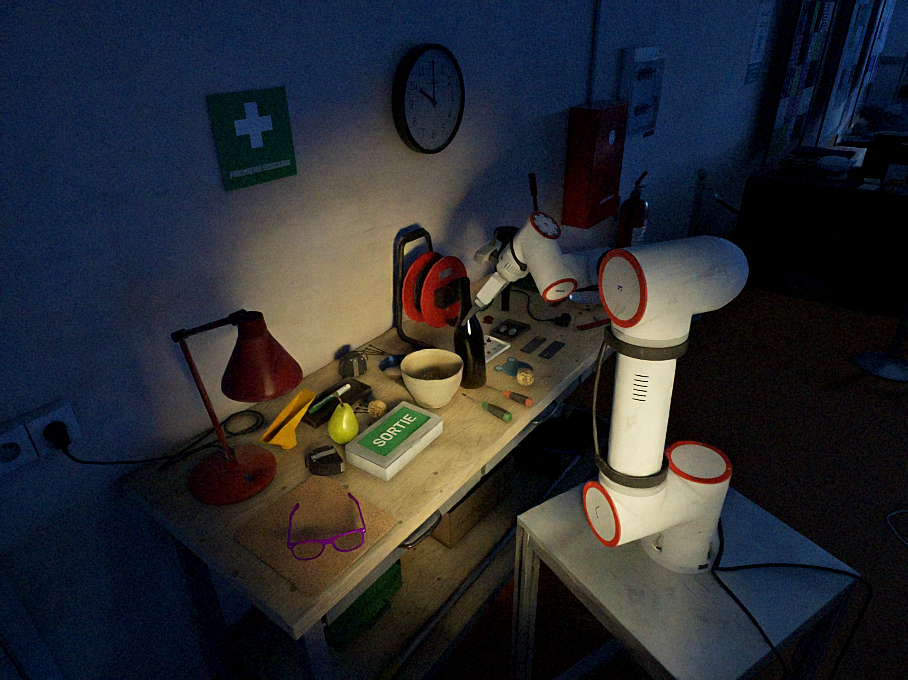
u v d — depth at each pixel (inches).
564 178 101.26
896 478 100.02
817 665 48.14
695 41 132.97
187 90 46.50
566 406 103.62
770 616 40.39
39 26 37.89
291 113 54.64
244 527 45.69
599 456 40.16
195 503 48.32
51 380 44.52
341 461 50.52
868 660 72.05
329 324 66.26
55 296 43.11
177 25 44.54
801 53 195.12
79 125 41.26
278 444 53.23
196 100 47.29
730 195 201.00
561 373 64.94
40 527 46.95
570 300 79.15
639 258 32.10
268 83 51.91
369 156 63.91
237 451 52.42
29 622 47.84
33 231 40.85
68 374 45.38
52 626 50.10
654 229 147.06
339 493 48.81
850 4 288.80
